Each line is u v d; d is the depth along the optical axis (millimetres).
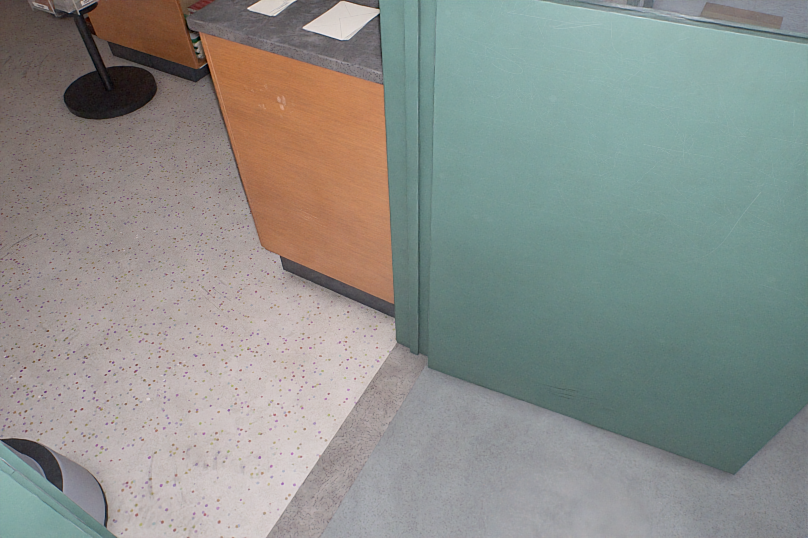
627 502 1525
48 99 2813
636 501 1526
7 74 2969
